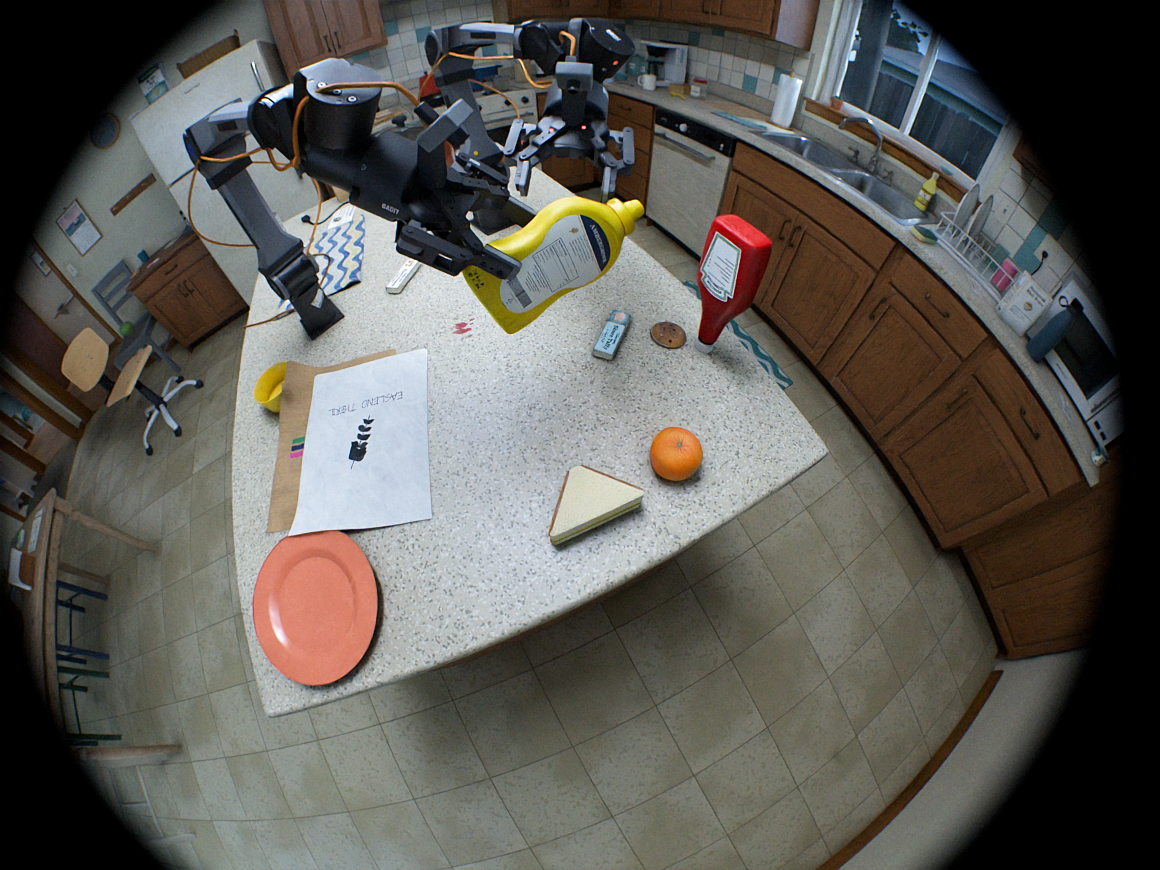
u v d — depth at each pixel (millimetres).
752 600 1188
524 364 535
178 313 1749
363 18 1002
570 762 980
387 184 234
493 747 1011
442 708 1075
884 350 1110
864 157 1067
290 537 414
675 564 1272
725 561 1262
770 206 1298
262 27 831
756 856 728
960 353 789
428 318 596
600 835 844
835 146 1168
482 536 423
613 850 811
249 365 591
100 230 1081
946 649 958
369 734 1020
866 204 861
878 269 977
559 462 461
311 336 600
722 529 1317
